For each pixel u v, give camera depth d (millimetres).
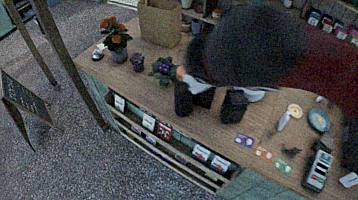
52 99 2035
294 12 1695
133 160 1629
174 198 1428
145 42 1200
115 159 1626
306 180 628
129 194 1435
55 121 1849
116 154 1661
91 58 1103
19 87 1466
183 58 294
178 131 896
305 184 620
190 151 984
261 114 863
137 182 1507
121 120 1312
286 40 149
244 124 829
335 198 584
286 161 711
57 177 1467
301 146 751
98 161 1602
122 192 1442
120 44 967
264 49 151
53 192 1372
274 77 169
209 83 310
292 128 812
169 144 967
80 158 1604
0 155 1518
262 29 148
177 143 1012
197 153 921
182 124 827
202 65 270
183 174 1229
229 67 187
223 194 1287
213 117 852
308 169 655
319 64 168
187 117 850
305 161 705
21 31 1390
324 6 1567
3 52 2733
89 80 1237
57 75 2298
